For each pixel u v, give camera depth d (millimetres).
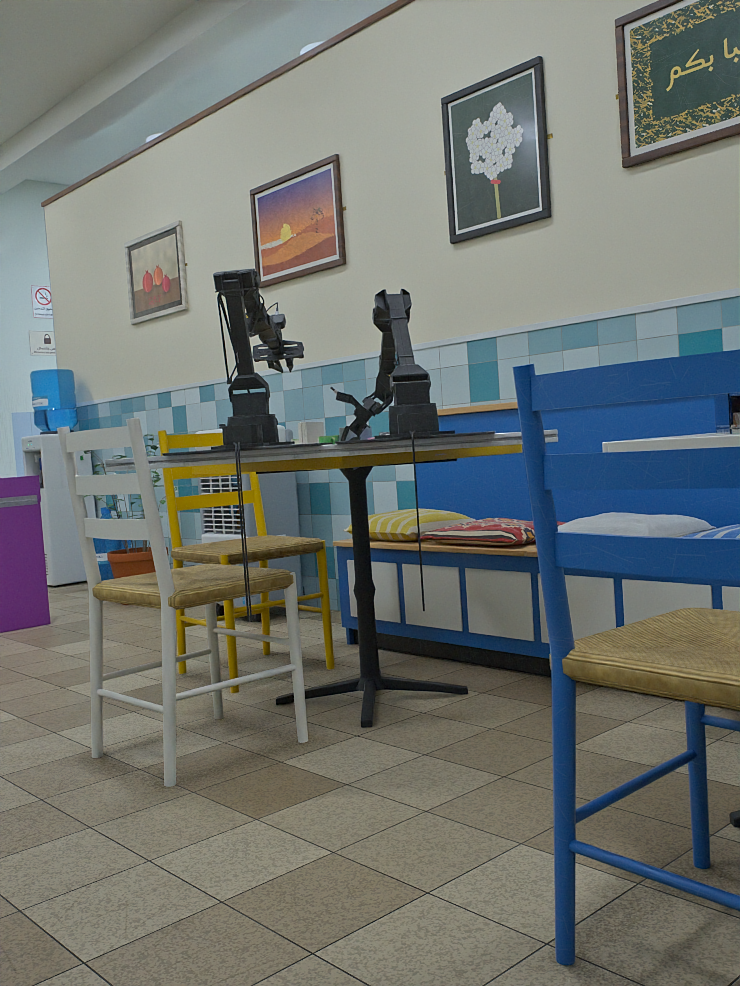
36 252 7576
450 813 1936
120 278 5662
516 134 3408
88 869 1784
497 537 3022
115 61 5412
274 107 4440
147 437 5583
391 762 2268
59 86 5724
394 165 3892
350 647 3590
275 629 4051
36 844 1919
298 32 5202
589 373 1208
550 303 3376
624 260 3142
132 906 1625
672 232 3006
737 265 2859
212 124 4824
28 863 1829
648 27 2994
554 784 1365
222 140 4771
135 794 2167
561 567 1341
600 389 1195
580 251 3265
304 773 2232
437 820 1904
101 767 2375
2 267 7393
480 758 2254
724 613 1544
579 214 3255
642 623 1506
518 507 3521
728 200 2863
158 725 2714
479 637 3113
